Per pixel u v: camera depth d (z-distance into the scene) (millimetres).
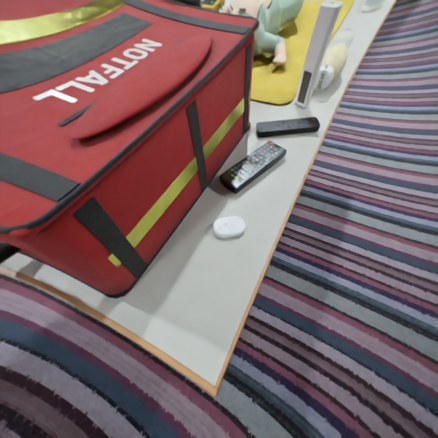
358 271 1131
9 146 262
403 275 1118
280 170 509
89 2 479
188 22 450
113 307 357
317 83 652
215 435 845
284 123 577
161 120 290
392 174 1476
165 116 294
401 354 957
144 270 380
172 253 404
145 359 961
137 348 984
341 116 1846
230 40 409
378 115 1819
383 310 1035
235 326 334
